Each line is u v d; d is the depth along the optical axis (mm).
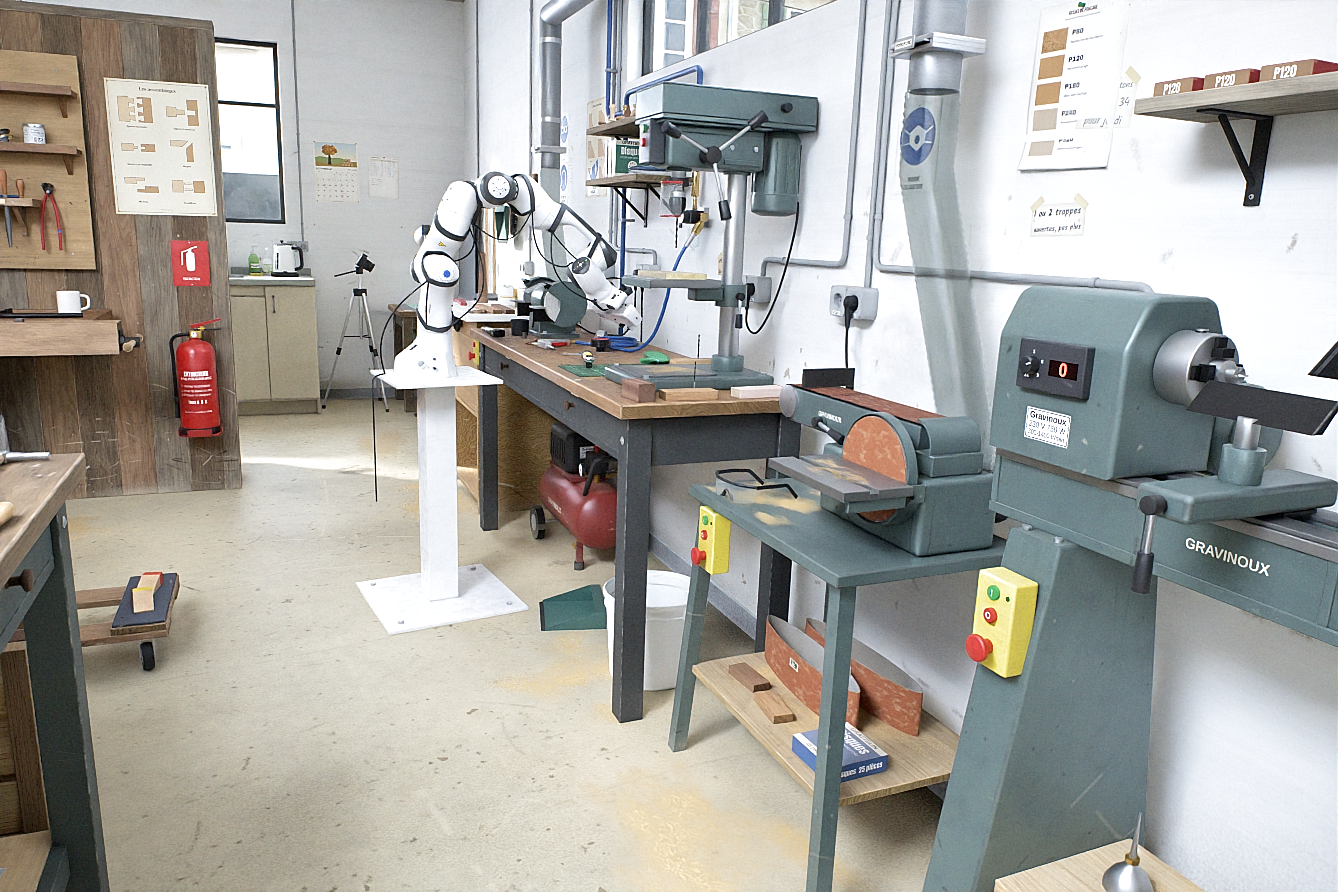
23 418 3997
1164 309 1171
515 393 4081
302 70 6248
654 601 2786
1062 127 1702
